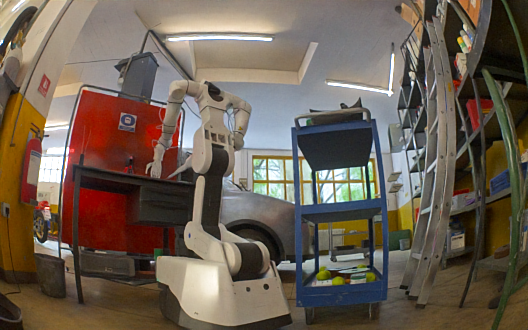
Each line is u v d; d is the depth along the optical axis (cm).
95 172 143.7
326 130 137.8
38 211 403.0
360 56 397.5
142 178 162.3
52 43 130.2
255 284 112.5
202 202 147.4
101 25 289.5
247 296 106.6
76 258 122.1
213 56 450.6
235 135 167.6
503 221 132.8
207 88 164.3
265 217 301.2
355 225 809.5
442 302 103.7
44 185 720.3
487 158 172.7
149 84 290.9
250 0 291.4
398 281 204.5
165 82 468.2
